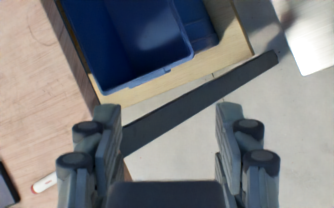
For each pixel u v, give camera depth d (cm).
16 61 85.7
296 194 162.4
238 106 27.4
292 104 155.8
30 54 83.9
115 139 25.9
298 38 141.6
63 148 85.6
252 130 24.6
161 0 146.4
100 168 22.6
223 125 25.7
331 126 151.9
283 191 164.3
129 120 185.5
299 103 154.7
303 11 139.1
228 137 24.0
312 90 151.9
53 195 89.5
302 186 160.8
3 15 84.5
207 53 144.5
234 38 139.7
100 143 23.6
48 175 87.2
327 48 138.6
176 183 15.2
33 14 81.5
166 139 180.1
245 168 21.9
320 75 149.7
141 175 189.1
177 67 150.0
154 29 149.8
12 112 89.1
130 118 185.1
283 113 157.8
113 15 155.1
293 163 160.3
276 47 153.8
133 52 155.1
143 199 14.4
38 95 85.3
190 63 147.7
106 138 24.1
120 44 155.5
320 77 149.9
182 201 14.3
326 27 137.4
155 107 179.0
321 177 157.2
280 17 142.4
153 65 152.9
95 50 145.9
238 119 25.9
